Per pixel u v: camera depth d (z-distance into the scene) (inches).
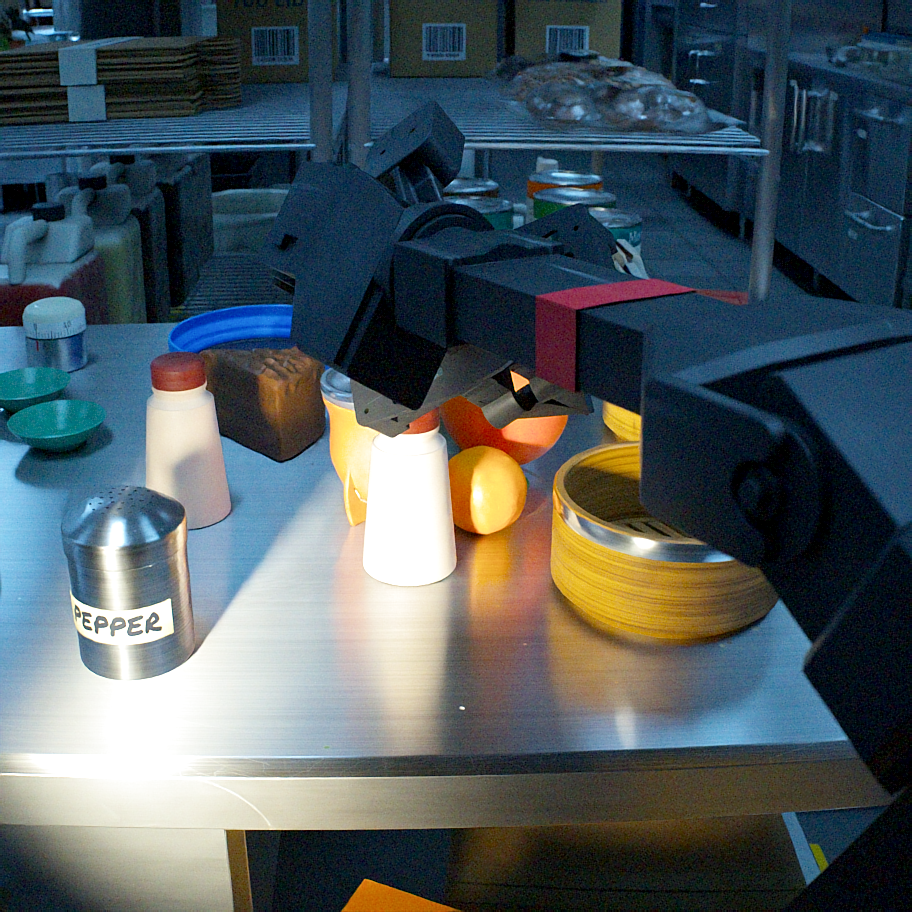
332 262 16.41
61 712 23.55
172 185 77.74
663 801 23.25
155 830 23.84
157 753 22.41
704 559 25.42
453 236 14.76
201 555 30.10
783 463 8.11
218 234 99.98
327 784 22.71
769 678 25.02
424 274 14.18
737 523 8.42
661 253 205.52
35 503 32.81
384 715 23.79
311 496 33.50
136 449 36.57
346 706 24.06
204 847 24.05
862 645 7.62
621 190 263.28
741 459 8.27
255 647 26.09
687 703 24.20
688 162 241.94
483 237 14.46
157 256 72.44
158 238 72.89
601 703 24.22
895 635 7.34
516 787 22.93
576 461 29.41
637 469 30.75
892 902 9.17
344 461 31.08
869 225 147.71
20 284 52.78
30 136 52.57
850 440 7.84
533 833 43.00
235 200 110.21
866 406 8.15
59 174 185.70
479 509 30.37
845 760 23.14
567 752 22.70
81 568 23.82
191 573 29.20
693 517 8.85
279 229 18.20
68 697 24.05
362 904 27.42
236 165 152.78
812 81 172.51
